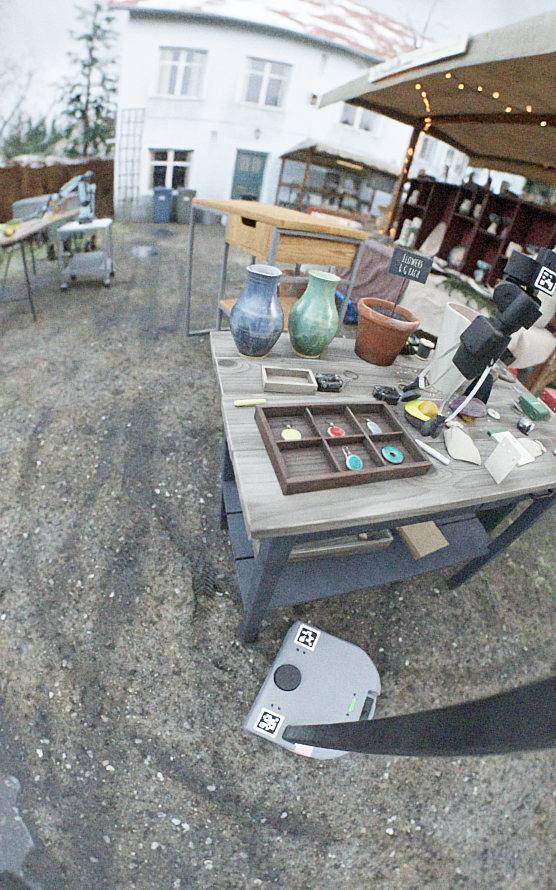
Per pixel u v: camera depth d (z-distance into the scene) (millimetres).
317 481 433
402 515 469
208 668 891
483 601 1194
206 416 1698
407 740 223
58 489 1219
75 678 772
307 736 494
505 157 1977
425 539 982
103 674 805
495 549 995
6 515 1076
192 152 5779
